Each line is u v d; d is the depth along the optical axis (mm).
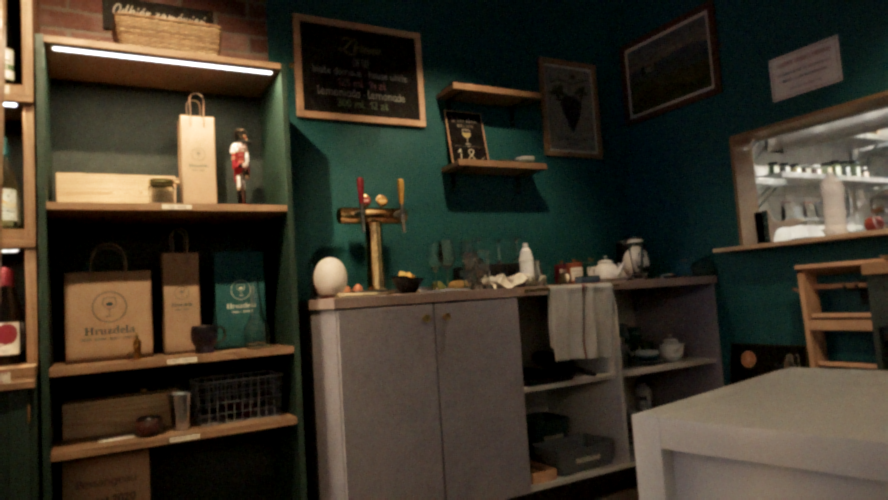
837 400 551
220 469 2421
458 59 3147
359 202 2558
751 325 2926
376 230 2657
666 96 3318
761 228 2868
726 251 2888
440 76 3087
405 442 2206
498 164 2993
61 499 2169
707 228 3124
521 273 2676
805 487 459
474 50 3199
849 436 428
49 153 2146
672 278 2922
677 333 3266
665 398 3343
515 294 2492
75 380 2223
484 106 3194
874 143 4612
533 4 3416
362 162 2843
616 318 2759
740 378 2945
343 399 2115
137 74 2296
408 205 2932
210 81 2412
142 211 2088
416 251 2928
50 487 1868
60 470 2176
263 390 2527
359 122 2850
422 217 2961
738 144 3000
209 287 2468
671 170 3311
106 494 2058
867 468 415
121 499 2077
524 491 2421
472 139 3099
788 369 753
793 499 465
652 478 532
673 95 3278
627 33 3561
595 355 2571
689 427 508
